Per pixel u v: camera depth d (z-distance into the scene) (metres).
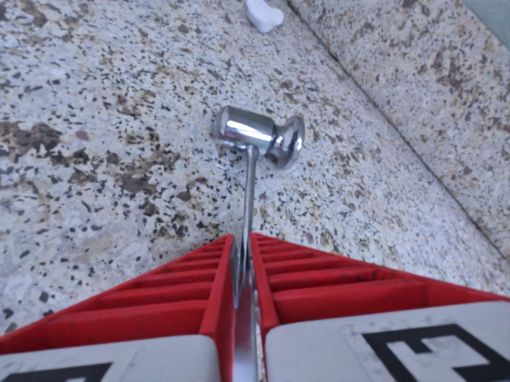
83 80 0.127
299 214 0.154
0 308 0.079
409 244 0.193
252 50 0.212
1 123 0.101
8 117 0.104
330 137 0.208
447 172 0.258
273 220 0.143
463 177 0.250
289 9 0.286
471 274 0.215
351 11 0.253
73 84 0.123
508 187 0.230
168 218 0.116
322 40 0.284
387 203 0.204
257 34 0.228
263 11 0.221
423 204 0.230
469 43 0.207
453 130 0.239
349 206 0.180
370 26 0.248
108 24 0.151
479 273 0.221
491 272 0.232
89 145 0.114
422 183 0.247
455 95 0.227
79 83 0.125
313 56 0.261
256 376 0.090
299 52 0.250
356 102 0.259
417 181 0.244
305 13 0.283
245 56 0.203
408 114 0.259
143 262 0.103
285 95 0.205
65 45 0.131
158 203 0.117
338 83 0.260
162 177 0.123
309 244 0.147
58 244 0.093
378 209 0.194
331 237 0.158
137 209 0.111
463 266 0.214
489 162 0.232
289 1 0.289
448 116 0.237
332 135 0.211
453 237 0.228
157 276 0.066
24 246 0.088
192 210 0.123
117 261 0.099
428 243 0.205
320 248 0.150
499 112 0.213
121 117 0.128
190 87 0.159
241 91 0.181
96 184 0.108
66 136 0.111
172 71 0.158
